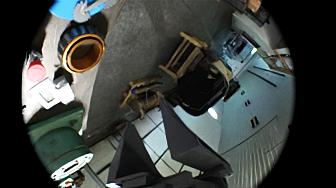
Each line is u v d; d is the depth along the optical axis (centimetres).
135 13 121.5
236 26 543.7
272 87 645.8
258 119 585.7
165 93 661.7
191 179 6.0
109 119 324.2
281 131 325.3
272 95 585.9
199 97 286.5
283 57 292.3
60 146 28.7
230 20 487.8
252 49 950.0
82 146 37.2
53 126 30.7
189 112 221.8
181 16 192.1
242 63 1942.1
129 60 192.3
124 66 194.7
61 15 13.3
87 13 17.1
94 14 20.4
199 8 207.0
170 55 304.3
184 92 270.8
